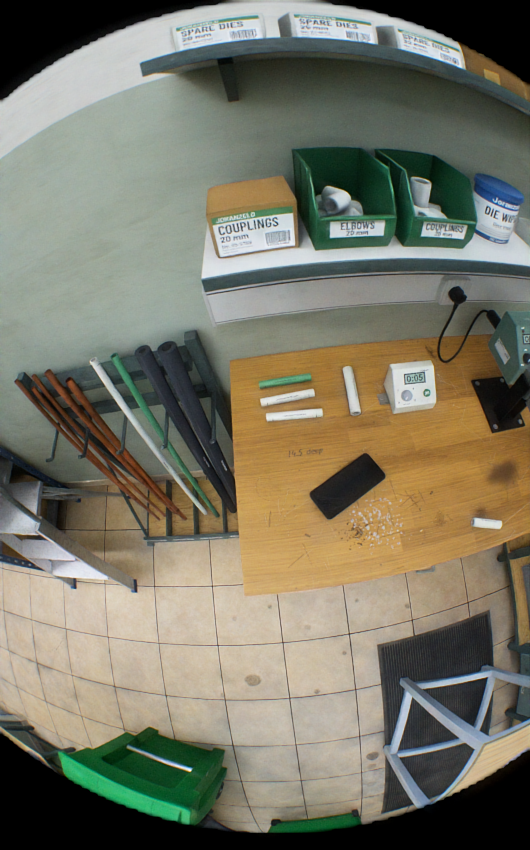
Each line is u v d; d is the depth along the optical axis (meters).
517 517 0.597
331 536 0.638
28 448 1.215
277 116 0.352
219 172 0.437
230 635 1.264
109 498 1.635
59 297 0.600
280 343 0.850
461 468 0.674
